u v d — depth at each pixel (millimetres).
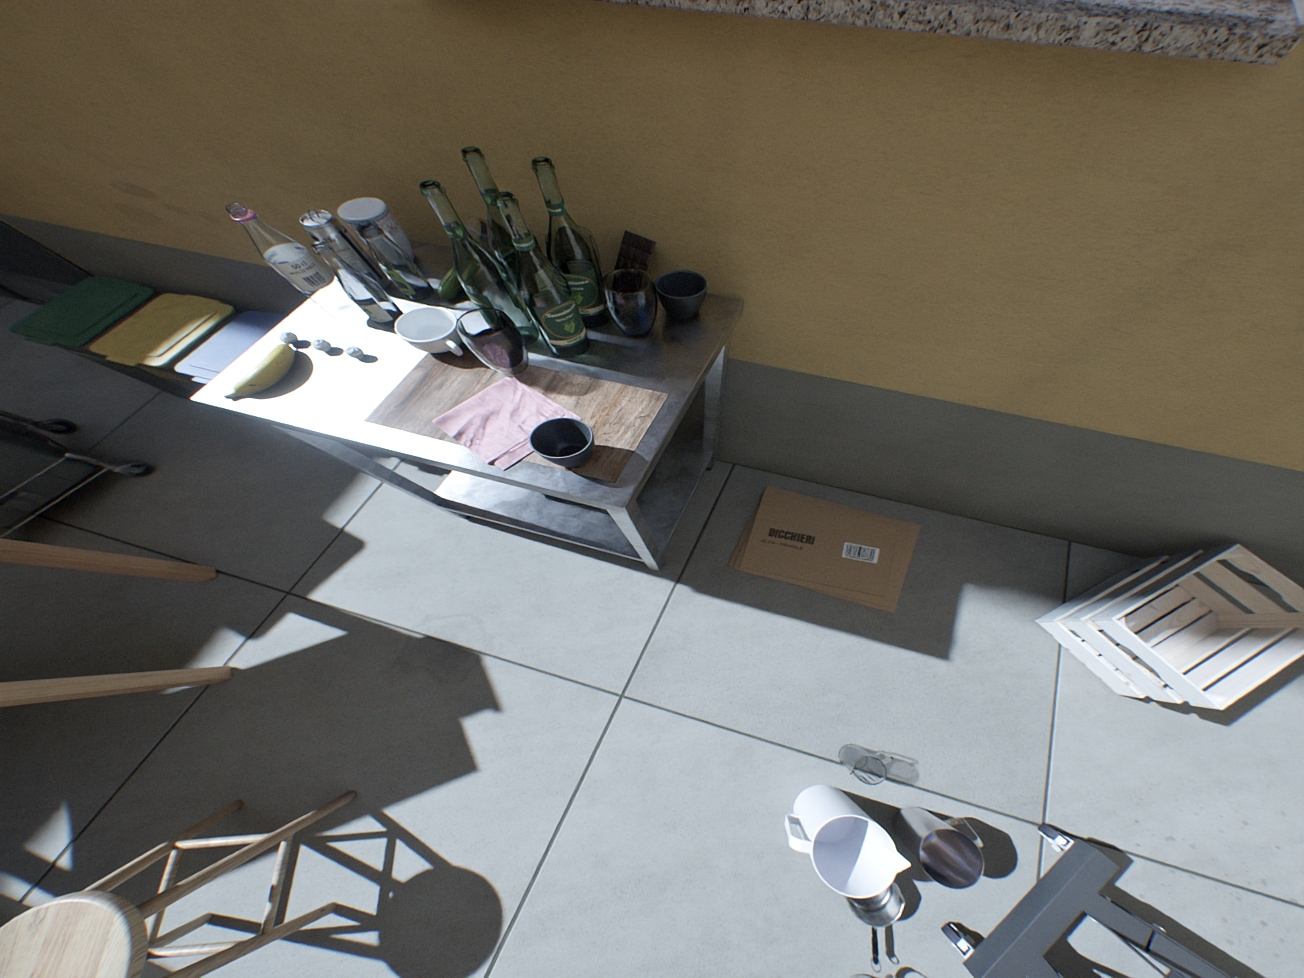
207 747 1237
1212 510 1086
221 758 1225
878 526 1478
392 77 620
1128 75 428
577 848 1126
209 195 973
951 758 1202
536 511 1330
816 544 1453
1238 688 1040
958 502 1426
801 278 758
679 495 1348
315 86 664
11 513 1403
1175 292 612
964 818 1143
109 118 837
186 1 598
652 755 1215
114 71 734
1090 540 1431
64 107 841
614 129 606
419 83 618
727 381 1120
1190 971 908
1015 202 559
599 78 553
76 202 1144
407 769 1208
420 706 1276
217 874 879
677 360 755
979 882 1086
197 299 1423
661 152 619
